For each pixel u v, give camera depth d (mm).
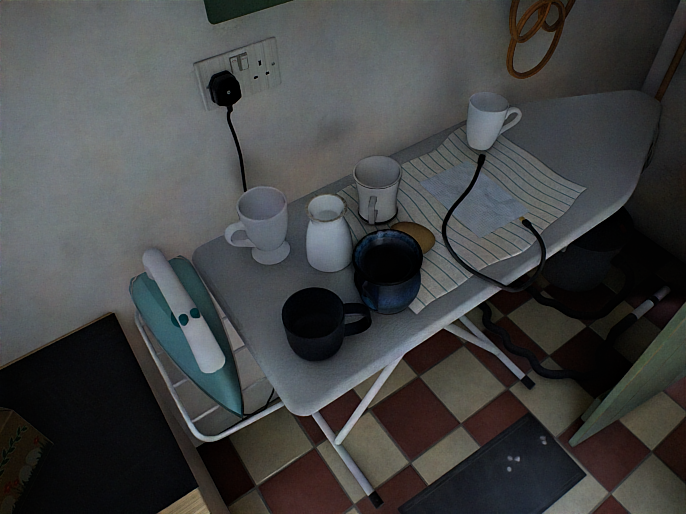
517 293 1917
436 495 1452
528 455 1520
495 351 1680
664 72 1730
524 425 1581
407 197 986
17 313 878
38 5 615
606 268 1822
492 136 1037
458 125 1136
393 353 770
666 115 1793
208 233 1030
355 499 1454
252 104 897
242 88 850
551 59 1359
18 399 873
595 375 1662
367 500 1451
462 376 1700
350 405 1640
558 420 1593
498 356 1726
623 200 979
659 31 1629
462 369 1716
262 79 862
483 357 1744
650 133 1111
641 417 1592
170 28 730
